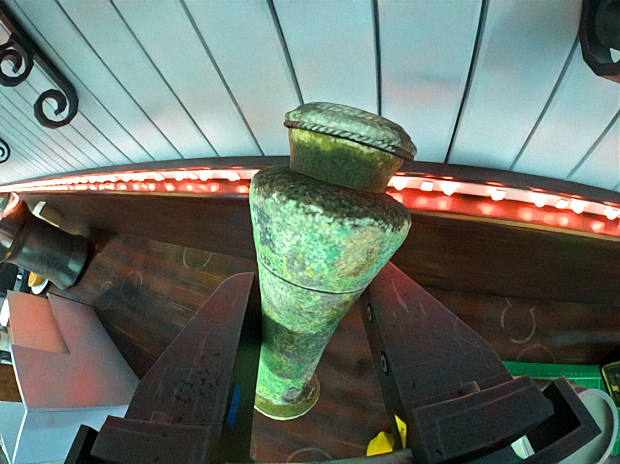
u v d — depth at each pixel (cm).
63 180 30.5
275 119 15.0
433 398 5.3
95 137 20.3
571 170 11.3
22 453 12.2
